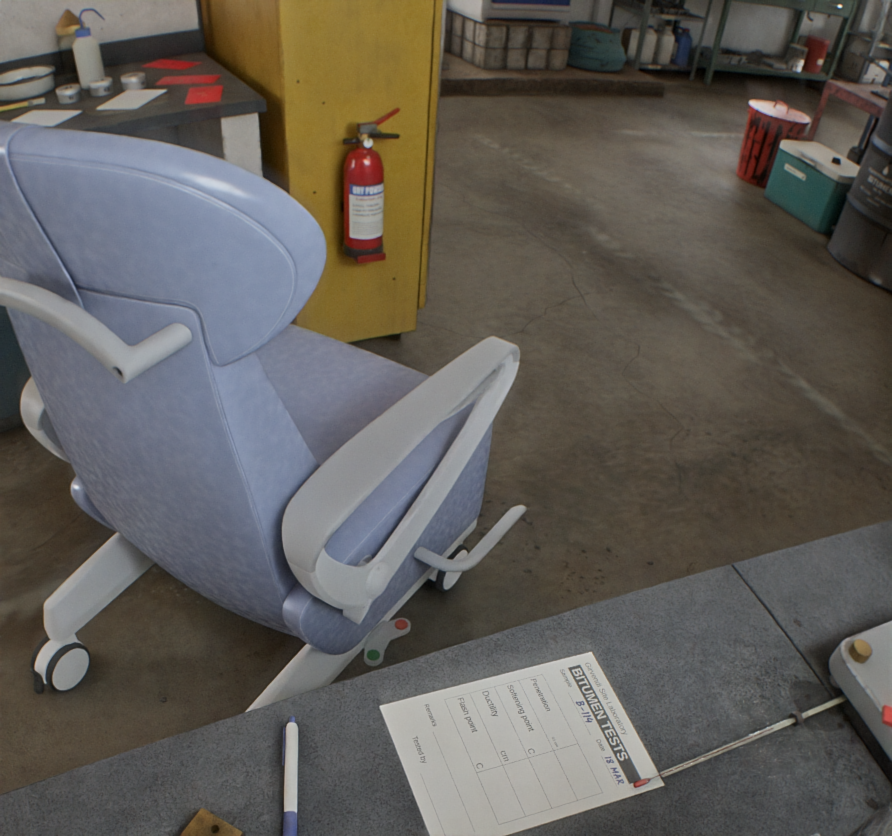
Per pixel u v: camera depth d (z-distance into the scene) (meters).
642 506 2.063
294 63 1.535
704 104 4.438
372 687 0.704
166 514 1.222
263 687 1.741
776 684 0.716
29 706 1.710
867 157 2.690
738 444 2.234
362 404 1.499
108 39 1.808
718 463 2.178
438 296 2.607
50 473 2.102
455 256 2.785
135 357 0.816
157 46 1.860
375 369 1.554
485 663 0.719
